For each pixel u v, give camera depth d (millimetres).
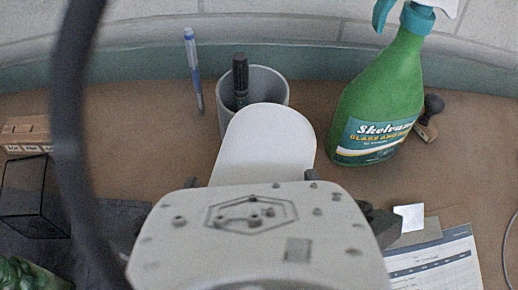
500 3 368
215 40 442
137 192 391
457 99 493
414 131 451
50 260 327
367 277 89
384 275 92
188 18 439
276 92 390
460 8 393
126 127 445
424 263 338
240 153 241
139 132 441
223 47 444
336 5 420
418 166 418
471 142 443
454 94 499
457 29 429
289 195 154
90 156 418
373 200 391
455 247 346
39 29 418
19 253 325
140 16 429
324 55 456
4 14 378
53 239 343
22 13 383
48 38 437
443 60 448
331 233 115
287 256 100
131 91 483
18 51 448
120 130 442
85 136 436
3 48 435
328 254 101
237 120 263
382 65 294
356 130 348
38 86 483
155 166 412
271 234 115
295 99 477
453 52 473
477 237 356
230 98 401
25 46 442
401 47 273
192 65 371
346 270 93
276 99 399
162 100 473
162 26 448
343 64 470
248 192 161
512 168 417
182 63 467
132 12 421
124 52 442
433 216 368
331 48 444
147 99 474
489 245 348
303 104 472
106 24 434
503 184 400
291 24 451
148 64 465
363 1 410
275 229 119
